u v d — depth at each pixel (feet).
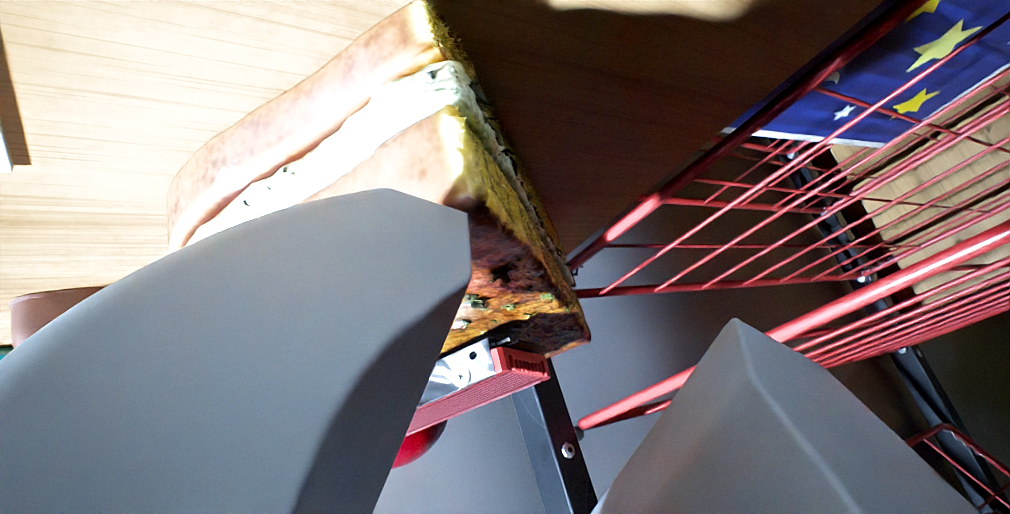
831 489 0.166
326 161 0.375
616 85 0.533
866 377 2.430
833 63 0.889
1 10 0.310
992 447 2.742
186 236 0.437
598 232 1.947
